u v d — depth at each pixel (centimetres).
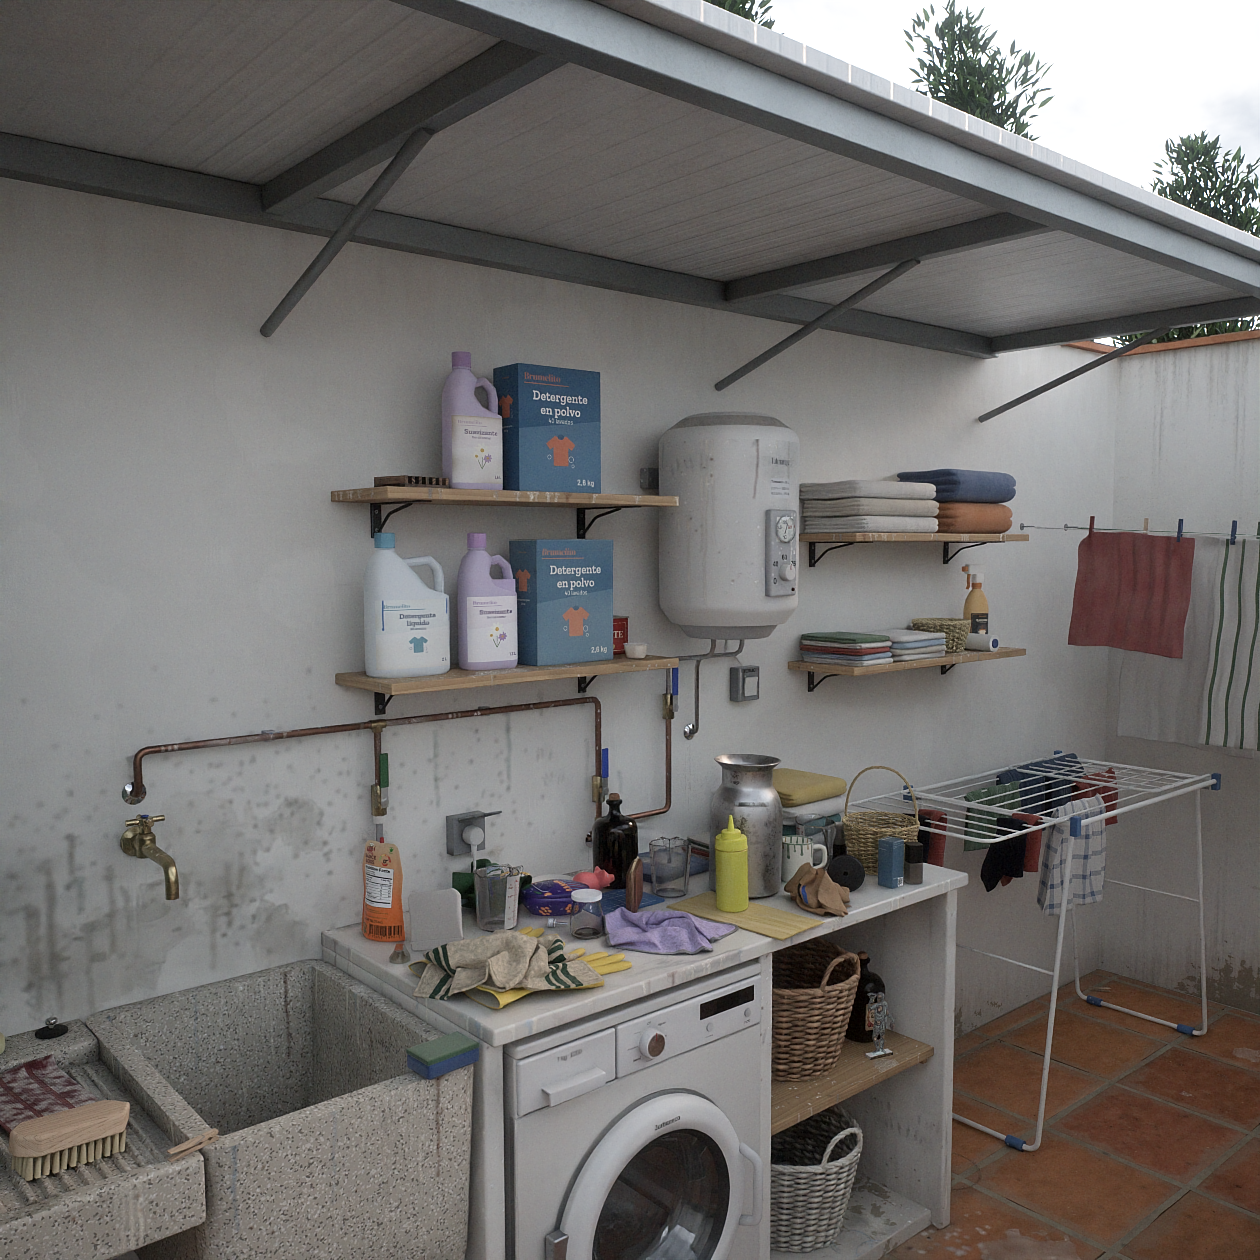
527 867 267.1
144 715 208.4
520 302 256.3
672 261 269.5
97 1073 189.8
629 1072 206.7
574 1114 199.3
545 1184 196.0
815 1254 264.8
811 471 323.9
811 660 319.3
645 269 273.0
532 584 243.7
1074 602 384.0
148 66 159.2
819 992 253.8
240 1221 161.5
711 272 280.5
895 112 177.0
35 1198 148.9
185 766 213.8
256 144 190.2
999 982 406.1
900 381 348.0
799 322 313.2
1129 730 403.5
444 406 232.6
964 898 388.2
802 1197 260.0
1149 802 338.0
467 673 231.2
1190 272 256.9
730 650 306.9
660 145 191.3
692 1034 216.7
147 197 199.3
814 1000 254.2
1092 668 436.1
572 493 239.0
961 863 385.7
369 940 228.0
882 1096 292.0
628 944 224.5
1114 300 314.3
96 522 201.1
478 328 249.6
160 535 208.3
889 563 349.9
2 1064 185.5
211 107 174.1
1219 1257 269.7
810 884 245.8
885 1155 292.3
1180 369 416.6
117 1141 162.7
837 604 334.9
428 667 226.9
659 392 284.8
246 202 209.9
